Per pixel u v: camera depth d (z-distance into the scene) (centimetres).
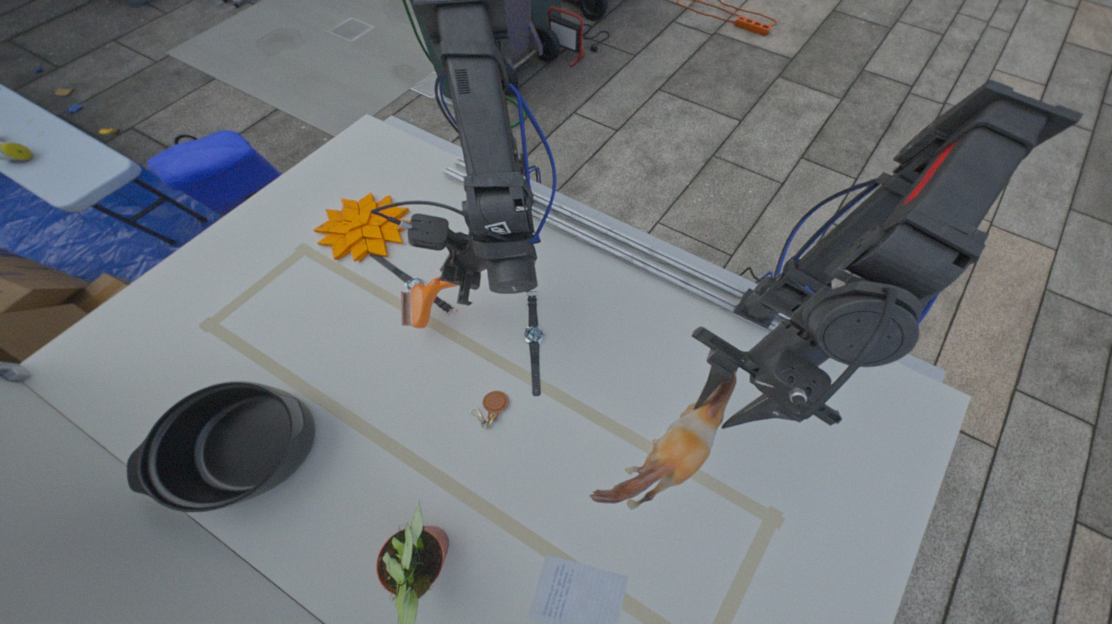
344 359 68.2
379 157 86.7
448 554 56.8
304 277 74.6
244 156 137.3
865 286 29.0
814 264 53.9
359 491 60.0
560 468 61.7
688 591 55.5
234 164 136.8
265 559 56.3
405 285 73.5
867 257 31.4
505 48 43.4
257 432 62.3
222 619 45.9
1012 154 33.5
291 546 57.0
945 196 32.0
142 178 184.7
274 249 76.9
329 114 202.7
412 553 51.1
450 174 82.6
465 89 37.8
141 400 65.0
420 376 67.2
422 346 69.4
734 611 54.6
